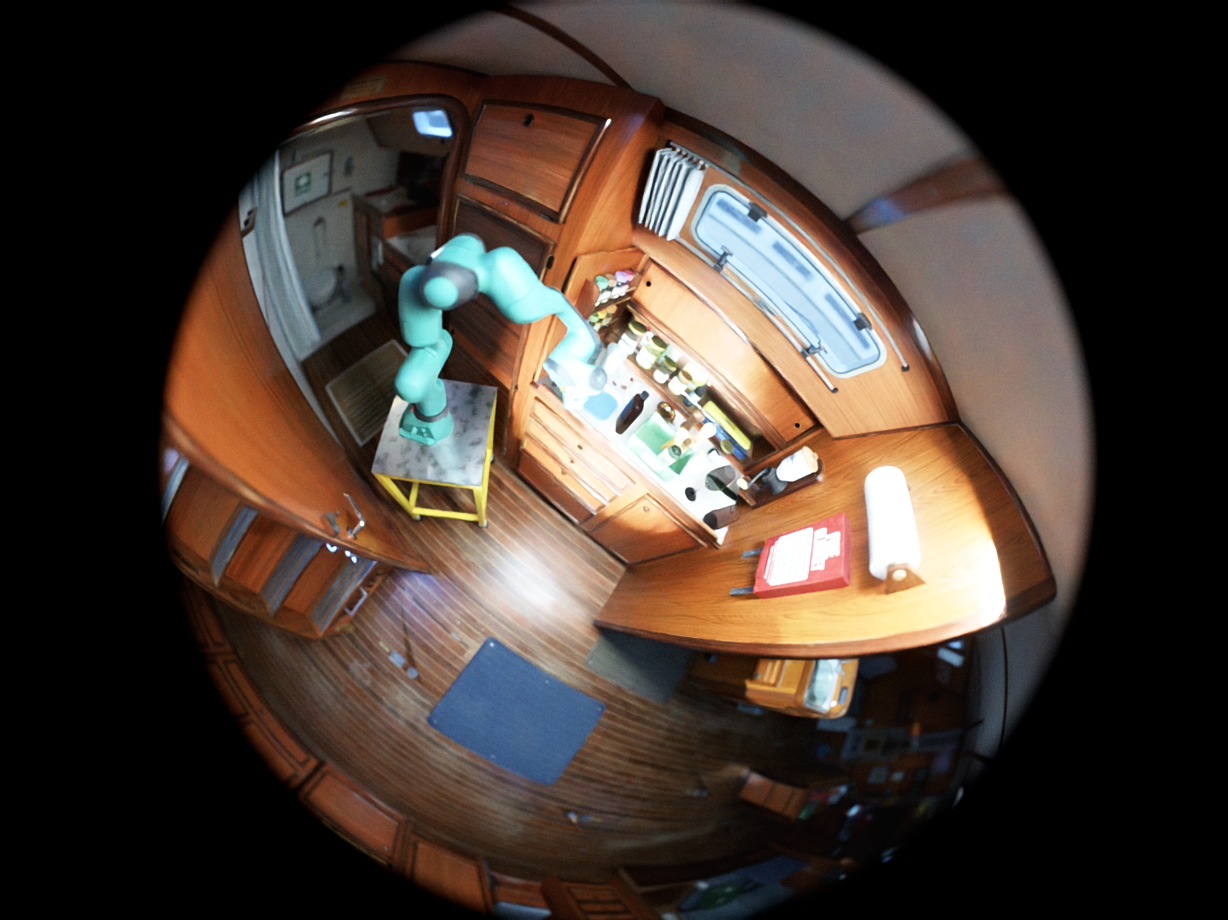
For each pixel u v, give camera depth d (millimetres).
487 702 1024
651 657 1561
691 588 1015
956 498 301
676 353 1274
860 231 264
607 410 1084
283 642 469
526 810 695
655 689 1461
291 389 402
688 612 912
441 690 940
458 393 974
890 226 179
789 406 995
